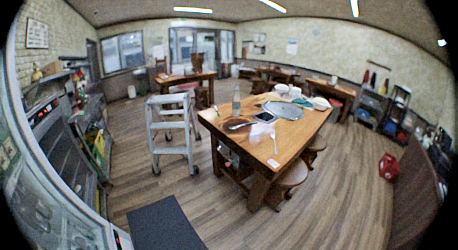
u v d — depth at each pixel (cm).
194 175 128.1
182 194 109.5
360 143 158.2
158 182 118.7
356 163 122.8
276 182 76.6
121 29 266.9
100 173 93.8
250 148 63.8
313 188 107.3
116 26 251.3
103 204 72.5
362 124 216.1
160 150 121.9
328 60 278.0
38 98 36.8
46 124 27.9
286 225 79.2
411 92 86.9
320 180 114.2
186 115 116.6
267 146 64.7
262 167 56.8
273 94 139.8
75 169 55.4
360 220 56.8
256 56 484.8
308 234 67.0
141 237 64.6
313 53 306.9
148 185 113.4
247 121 87.2
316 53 299.4
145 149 162.6
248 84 471.0
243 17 401.0
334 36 233.9
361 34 166.5
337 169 122.4
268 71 336.6
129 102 331.8
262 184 71.4
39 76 28.5
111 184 99.1
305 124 83.2
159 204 96.5
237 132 76.1
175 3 234.0
